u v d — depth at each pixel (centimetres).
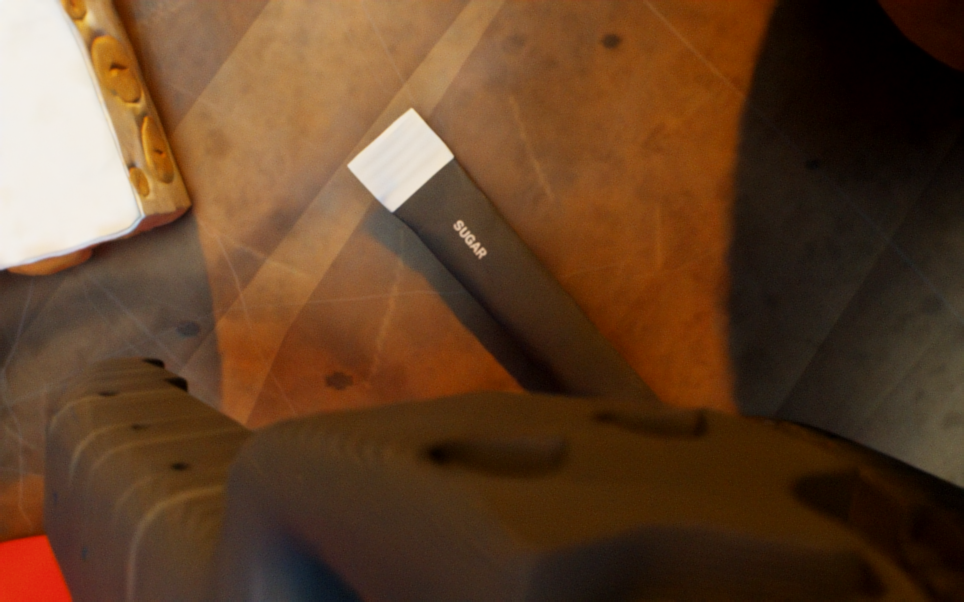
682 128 12.4
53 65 10.6
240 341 13.4
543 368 12.8
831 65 12.2
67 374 13.6
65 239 11.0
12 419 13.9
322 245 13.0
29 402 13.8
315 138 12.6
